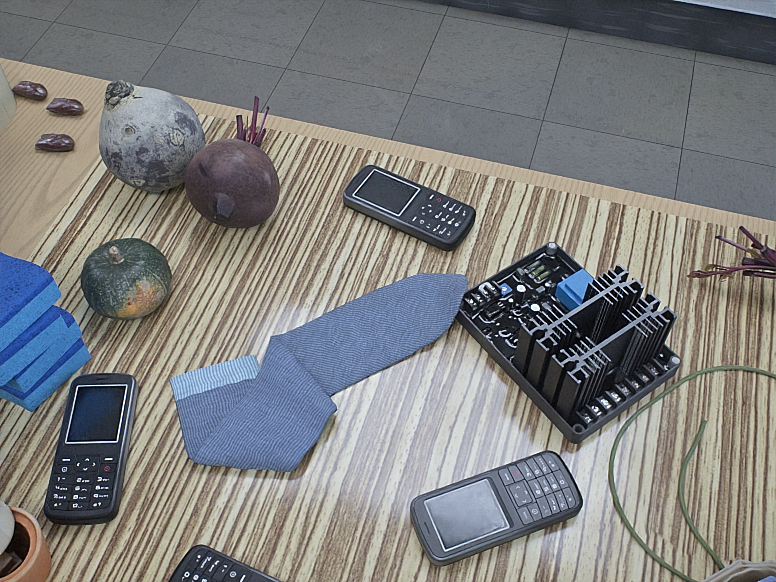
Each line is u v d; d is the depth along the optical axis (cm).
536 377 66.5
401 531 61.9
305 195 81.2
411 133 190.0
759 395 68.5
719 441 66.2
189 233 78.4
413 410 67.7
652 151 186.7
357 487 63.9
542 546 61.3
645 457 65.4
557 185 82.1
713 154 186.2
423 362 70.3
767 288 74.8
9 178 82.6
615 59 204.9
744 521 62.4
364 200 78.8
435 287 74.2
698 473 64.6
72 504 61.5
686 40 205.3
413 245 77.6
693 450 65.3
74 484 62.4
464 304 72.3
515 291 71.8
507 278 74.4
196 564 59.0
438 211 77.9
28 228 78.9
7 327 60.6
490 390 68.8
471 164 83.8
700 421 67.2
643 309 65.4
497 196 81.1
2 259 62.9
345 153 84.5
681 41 205.9
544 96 197.2
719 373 69.7
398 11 215.8
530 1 209.4
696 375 69.3
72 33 210.6
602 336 69.9
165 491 63.7
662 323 65.1
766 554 61.0
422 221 77.2
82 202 80.6
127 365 70.1
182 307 73.6
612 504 63.1
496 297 72.8
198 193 73.8
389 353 70.4
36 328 62.6
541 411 67.7
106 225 79.0
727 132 190.2
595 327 69.1
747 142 188.4
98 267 69.9
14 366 62.6
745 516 62.6
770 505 63.1
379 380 69.3
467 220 77.4
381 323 72.2
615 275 67.2
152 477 64.4
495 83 199.8
